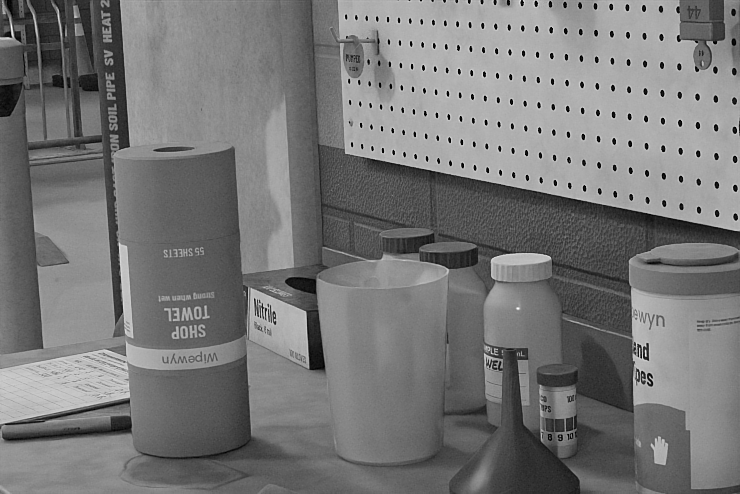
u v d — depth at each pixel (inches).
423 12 82.02
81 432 72.57
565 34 72.76
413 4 82.69
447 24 80.38
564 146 73.77
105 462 68.76
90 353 85.35
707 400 59.79
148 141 111.08
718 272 59.05
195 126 104.64
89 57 627.60
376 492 63.84
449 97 80.98
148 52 109.36
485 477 61.36
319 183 94.63
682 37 63.83
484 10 77.66
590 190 72.59
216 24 100.45
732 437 60.20
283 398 76.62
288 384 78.84
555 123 74.12
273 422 73.11
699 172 66.56
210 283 67.88
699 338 59.45
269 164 96.80
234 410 69.26
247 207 99.86
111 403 76.60
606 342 73.05
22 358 85.64
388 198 88.55
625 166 70.39
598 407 73.17
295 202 94.96
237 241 68.98
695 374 59.68
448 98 81.07
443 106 81.52
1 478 67.36
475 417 72.54
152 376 68.45
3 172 146.86
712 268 59.21
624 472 64.82
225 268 68.26
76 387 79.29
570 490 61.48
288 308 82.43
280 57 94.12
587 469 65.34
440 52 81.18
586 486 63.47
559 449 66.67
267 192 97.43
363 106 87.92
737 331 59.71
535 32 74.56
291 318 82.25
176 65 105.94
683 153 67.23
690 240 68.78
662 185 68.54
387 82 85.62
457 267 72.30
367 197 90.38
